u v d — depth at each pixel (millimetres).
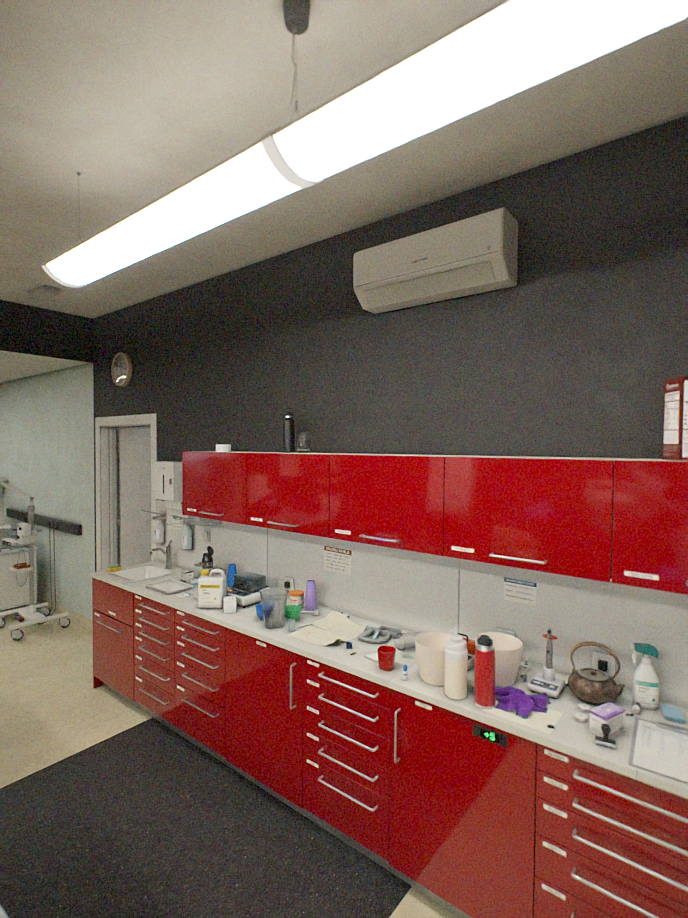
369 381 2739
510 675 1983
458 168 2174
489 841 1784
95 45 1518
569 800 1609
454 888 1875
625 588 1964
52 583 5523
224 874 2128
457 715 1855
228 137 1966
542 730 1682
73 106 1792
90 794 2610
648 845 1473
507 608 2265
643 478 1634
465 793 1840
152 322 4126
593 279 2023
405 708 1999
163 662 3127
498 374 2279
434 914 1952
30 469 5868
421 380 2533
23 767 2825
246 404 3395
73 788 2655
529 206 2178
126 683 3426
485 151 2048
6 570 5176
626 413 1957
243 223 2724
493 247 2079
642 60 1562
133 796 2598
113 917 1931
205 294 3663
